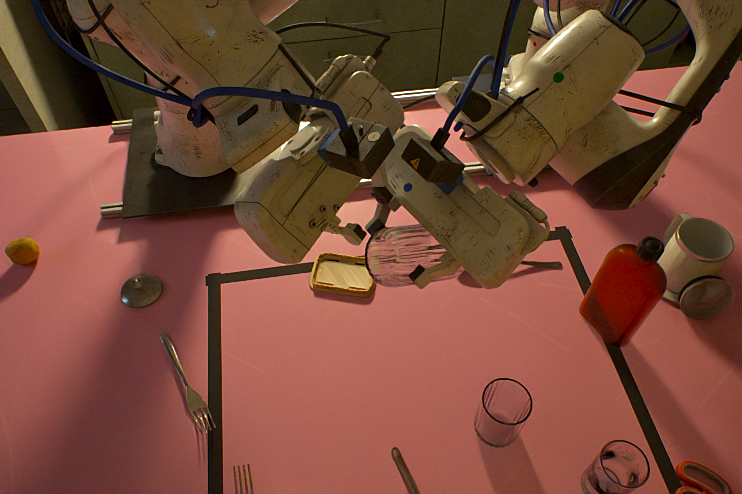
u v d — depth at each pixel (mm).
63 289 1021
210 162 1123
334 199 568
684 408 894
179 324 981
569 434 872
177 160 1126
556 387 915
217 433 873
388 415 889
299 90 503
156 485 830
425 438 869
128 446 863
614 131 633
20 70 1560
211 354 948
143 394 909
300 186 549
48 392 911
